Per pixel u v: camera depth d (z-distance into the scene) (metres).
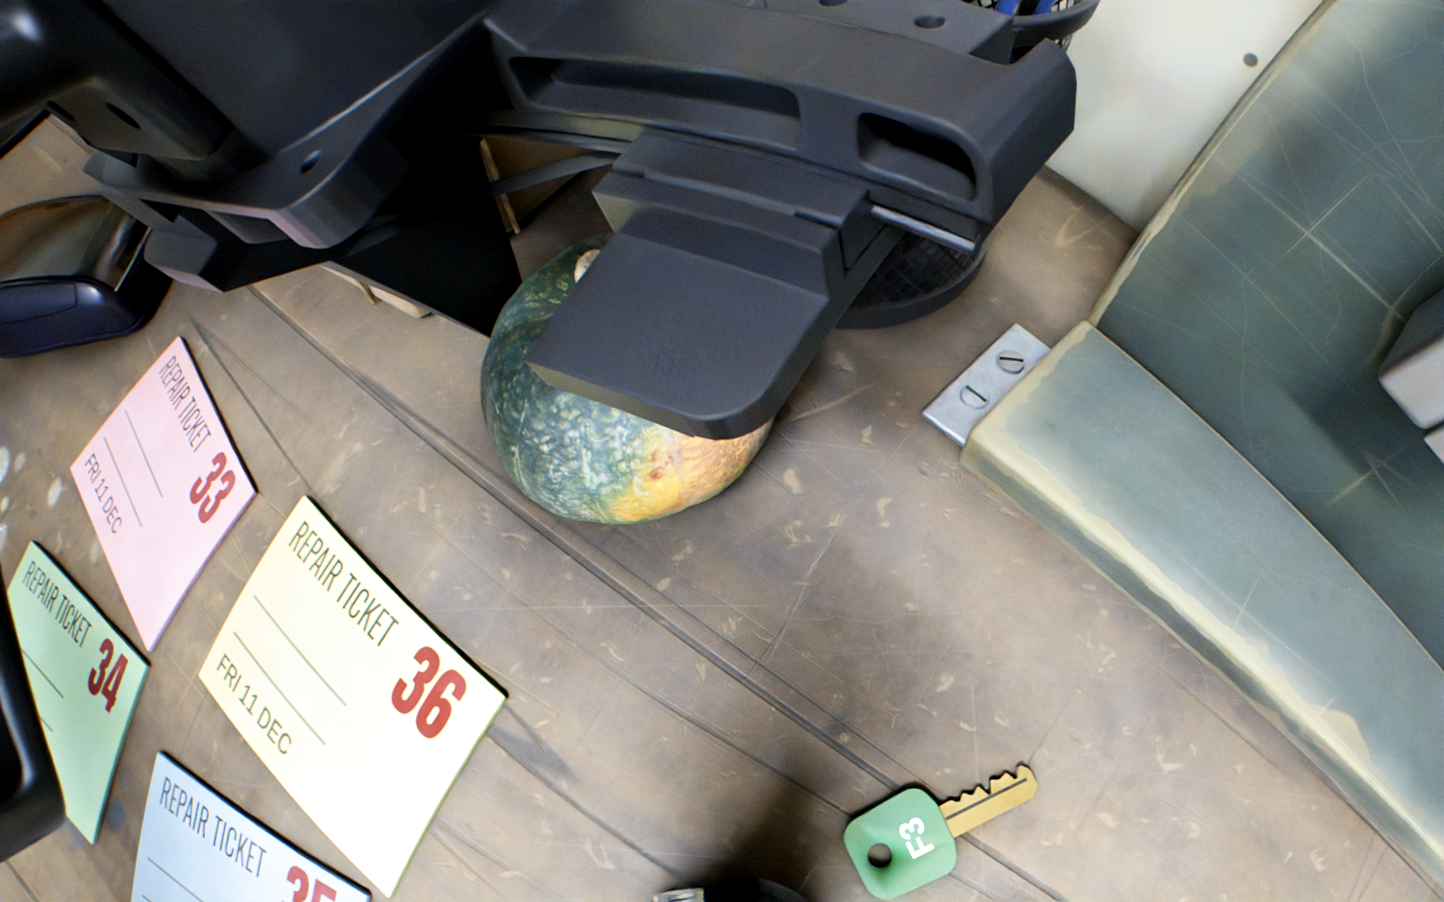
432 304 0.073
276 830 0.096
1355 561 0.192
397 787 0.111
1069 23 0.074
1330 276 0.114
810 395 0.150
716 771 0.145
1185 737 0.191
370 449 0.102
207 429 0.070
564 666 0.130
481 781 0.122
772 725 0.150
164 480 0.064
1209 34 0.111
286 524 0.091
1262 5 0.096
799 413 0.149
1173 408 0.169
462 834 0.120
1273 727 0.203
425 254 0.063
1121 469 0.163
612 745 0.135
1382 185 0.088
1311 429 0.156
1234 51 0.113
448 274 0.072
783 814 0.151
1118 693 0.183
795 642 0.151
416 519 0.111
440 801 0.117
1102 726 0.181
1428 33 0.056
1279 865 0.204
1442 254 0.095
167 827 0.075
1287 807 0.205
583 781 0.132
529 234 0.112
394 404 0.103
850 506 0.155
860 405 0.155
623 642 0.135
